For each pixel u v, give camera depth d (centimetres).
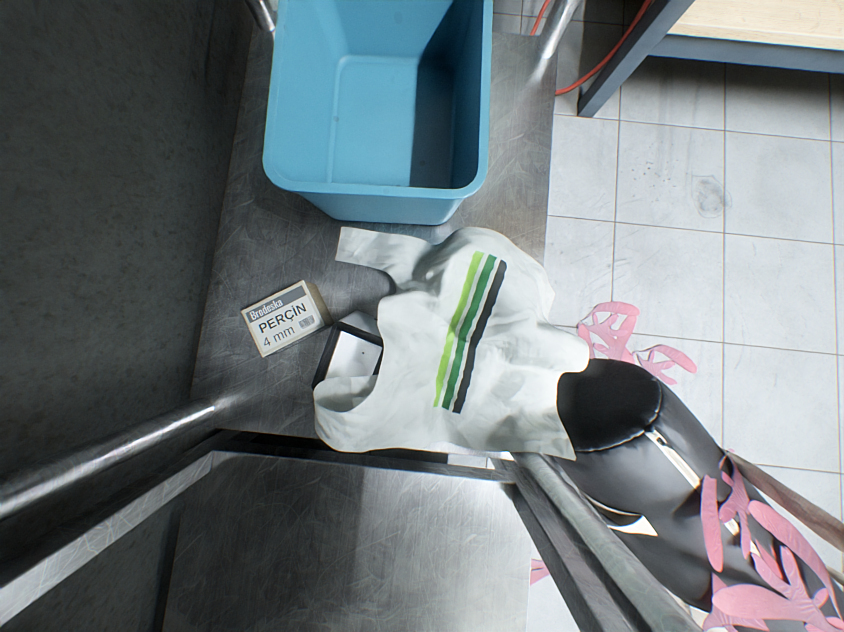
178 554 34.5
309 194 26.4
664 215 59.0
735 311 57.2
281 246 35.7
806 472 54.5
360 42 35.5
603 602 20.6
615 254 58.3
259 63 37.9
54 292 22.5
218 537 34.7
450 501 35.1
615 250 58.4
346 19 33.0
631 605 14.2
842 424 55.3
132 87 26.6
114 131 25.5
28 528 22.4
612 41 62.6
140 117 27.6
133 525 25.8
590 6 63.3
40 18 20.1
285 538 34.7
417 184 36.0
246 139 37.0
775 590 29.9
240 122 37.2
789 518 53.7
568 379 50.1
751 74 61.9
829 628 28.2
